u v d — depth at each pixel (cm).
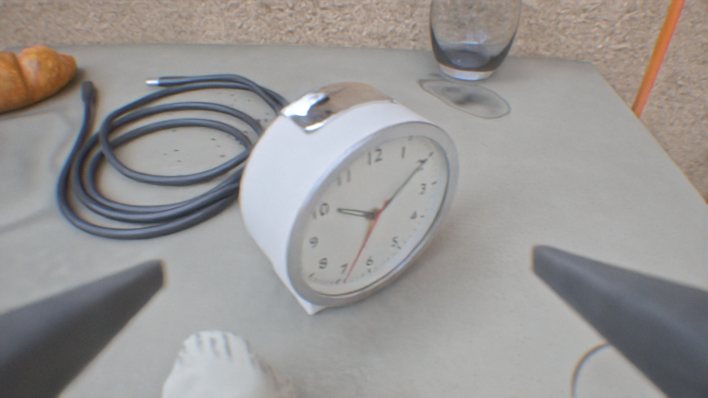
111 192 30.0
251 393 14.5
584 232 27.7
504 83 44.5
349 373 20.2
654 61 44.3
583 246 26.8
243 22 50.6
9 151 33.9
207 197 27.8
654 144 36.3
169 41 52.4
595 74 47.3
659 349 5.5
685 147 57.0
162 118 38.0
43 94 39.7
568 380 19.9
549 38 49.5
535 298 23.7
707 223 28.5
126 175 30.7
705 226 28.3
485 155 34.3
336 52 49.7
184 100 40.5
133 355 20.5
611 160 34.2
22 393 5.0
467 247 26.6
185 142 35.0
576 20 47.9
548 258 9.1
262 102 40.3
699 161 58.2
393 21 49.6
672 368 5.2
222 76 41.7
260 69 45.9
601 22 47.8
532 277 24.8
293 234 17.3
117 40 52.5
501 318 22.7
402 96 41.6
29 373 5.2
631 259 25.9
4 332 5.5
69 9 50.1
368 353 21.1
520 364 20.6
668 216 29.0
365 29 50.4
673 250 26.5
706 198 62.2
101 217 28.0
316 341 21.5
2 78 35.9
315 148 17.6
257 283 24.2
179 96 41.2
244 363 15.2
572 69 48.0
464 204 29.7
